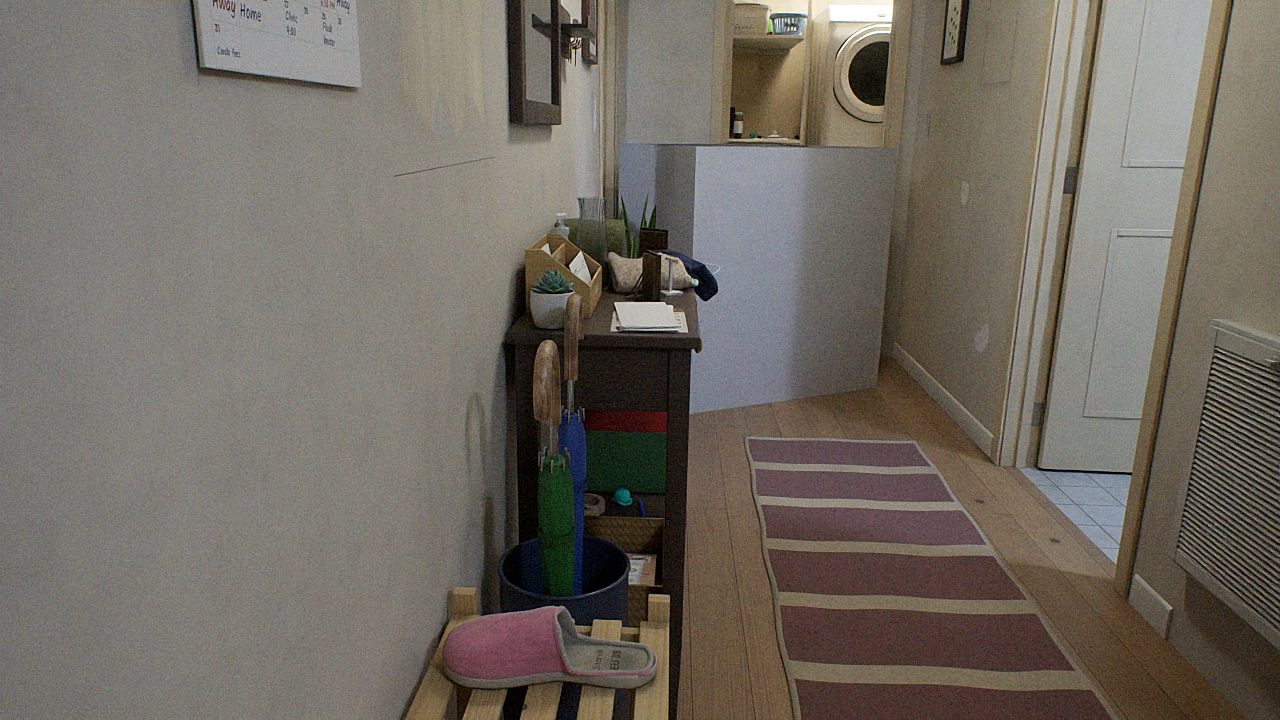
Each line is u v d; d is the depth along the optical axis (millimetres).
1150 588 2119
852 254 3794
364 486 867
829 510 2710
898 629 2066
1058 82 2773
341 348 797
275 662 677
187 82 535
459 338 1244
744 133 6474
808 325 3782
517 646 1033
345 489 816
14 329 399
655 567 1972
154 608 514
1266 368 1663
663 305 1751
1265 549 1656
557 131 2228
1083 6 2704
